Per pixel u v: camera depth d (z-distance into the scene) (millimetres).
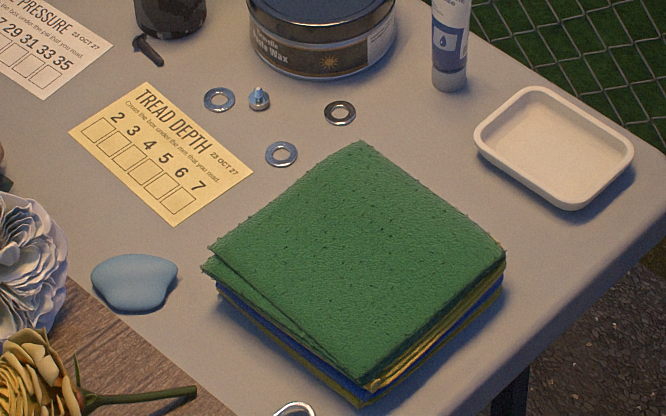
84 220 1311
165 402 1206
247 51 1416
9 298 1215
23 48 1426
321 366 1200
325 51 1368
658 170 1324
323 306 1199
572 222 1295
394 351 1180
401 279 1210
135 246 1294
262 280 1216
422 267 1214
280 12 1359
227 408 1201
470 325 1240
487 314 1245
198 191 1325
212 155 1347
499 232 1292
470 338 1233
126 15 1447
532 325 1240
